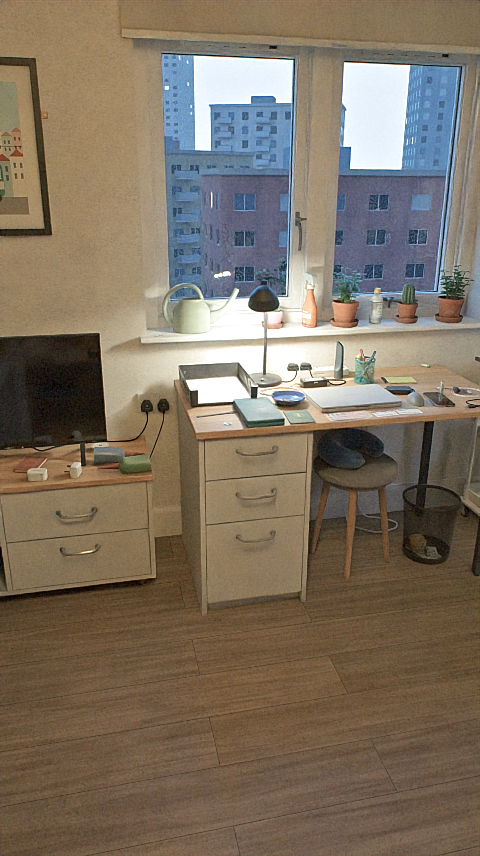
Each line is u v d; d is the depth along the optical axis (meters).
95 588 2.572
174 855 1.563
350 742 1.878
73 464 2.372
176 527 2.947
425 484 2.850
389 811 1.674
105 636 2.304
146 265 2.673
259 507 2.308
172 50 2.463
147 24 2.247
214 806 1.685
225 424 2.202
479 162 2.832
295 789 1.733
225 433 2.160
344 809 1.679
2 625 2.358
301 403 2.417
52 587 2.470
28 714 1.969
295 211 2.765
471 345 2.979
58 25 2.207
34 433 2.461
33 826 1.630
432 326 2.853
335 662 2.188
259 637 2.304
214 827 1.631
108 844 1.588
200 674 2.131
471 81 2.740
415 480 3.167
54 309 2.522
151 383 2.709
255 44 2.506
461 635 2.320
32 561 2.415
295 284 2.874
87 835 1.609
